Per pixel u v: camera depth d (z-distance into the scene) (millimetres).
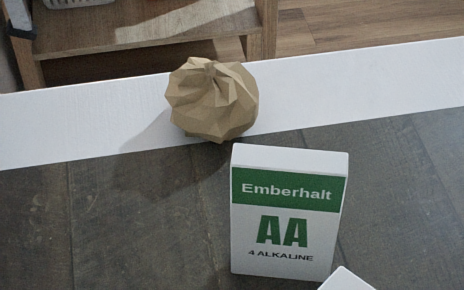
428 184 506
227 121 511
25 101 563
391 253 468
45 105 560
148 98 566
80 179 509
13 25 994
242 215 410
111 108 558
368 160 521
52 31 1722
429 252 468
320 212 400
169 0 1804
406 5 2156
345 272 320
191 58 534
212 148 529
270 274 452
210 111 502
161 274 457
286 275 451
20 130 542
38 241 473
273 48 1791
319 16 2118
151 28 1729
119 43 1692
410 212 490
